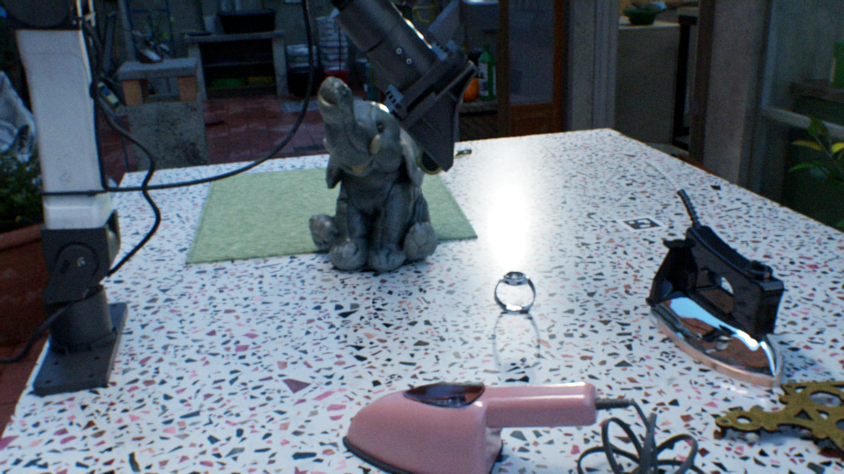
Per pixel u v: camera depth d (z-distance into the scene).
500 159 1.620
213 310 0.974
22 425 0.746
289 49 7.743
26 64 0.755
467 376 0.803
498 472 0.654
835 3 2.224
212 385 0.803
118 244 0.874
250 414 0.750
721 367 0.789
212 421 0.741
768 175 2.366
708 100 2.442
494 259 1.101
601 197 1.354
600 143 1.720
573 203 1.328
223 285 1.047
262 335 0.905
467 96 3.569
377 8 0.801
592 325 0.900
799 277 1.007
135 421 0.745
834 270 1.024
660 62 4.084
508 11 3.275
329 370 0.824
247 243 1.185
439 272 1.064
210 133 6.089
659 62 4.082
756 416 0.691
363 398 0.770
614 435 0.698
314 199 1.386
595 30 3.385
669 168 1.512
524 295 0.984
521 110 3.435
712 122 2.436
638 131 4.187
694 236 0.856
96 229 0.815
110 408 0.769
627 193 1.370
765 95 2.240
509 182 1.459
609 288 0.995
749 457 0.661
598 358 0.828
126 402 0.778
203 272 1.093
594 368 0.809
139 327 0.936
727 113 2.354
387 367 0.826
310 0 7.910
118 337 0.896
